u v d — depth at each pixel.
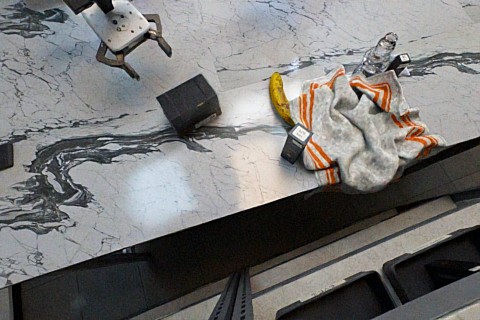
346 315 0.498
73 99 0.644
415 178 1.420
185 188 0.573
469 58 0.690
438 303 0.213
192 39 0.706
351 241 0.881
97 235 0.540
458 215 0.565
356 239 0.883
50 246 0.532
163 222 0.549
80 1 0.430
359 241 0.881
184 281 1.247
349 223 1.340
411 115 0.623
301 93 0.648
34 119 0.625
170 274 1.257
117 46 0.512
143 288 1.237
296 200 1.377
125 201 0.563
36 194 0.567
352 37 0.712
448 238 0.497
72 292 1.231
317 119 0.619
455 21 0.730
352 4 0.750
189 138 0.611
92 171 0.584
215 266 1.270
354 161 0.584
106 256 0.885
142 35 0.550
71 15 0.729
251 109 0.637
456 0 0.754
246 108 0.638
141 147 0.603
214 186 0.574
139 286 1.240
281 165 0.591
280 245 1.303
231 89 0.655
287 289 0.516
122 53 0.530
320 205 1.369
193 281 1.248
